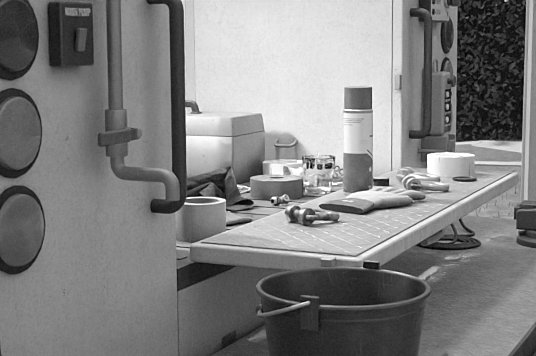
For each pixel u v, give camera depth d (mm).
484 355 1897
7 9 1360
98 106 1579
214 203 2048
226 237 1869
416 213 2100
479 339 1998
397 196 2174
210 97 3167
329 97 2990
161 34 1733
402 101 2897
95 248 1588
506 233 3075
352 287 1621
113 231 1630
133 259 1686
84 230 1560
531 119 5559
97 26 1567
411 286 1554
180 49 1672
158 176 1525
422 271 2587
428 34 2903
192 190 2518
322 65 2989
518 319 2136
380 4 2890
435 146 3052
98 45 1572
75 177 1534
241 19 3090
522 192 5762
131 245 1678
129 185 1665
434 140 3052
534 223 2888
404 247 1885
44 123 1462
